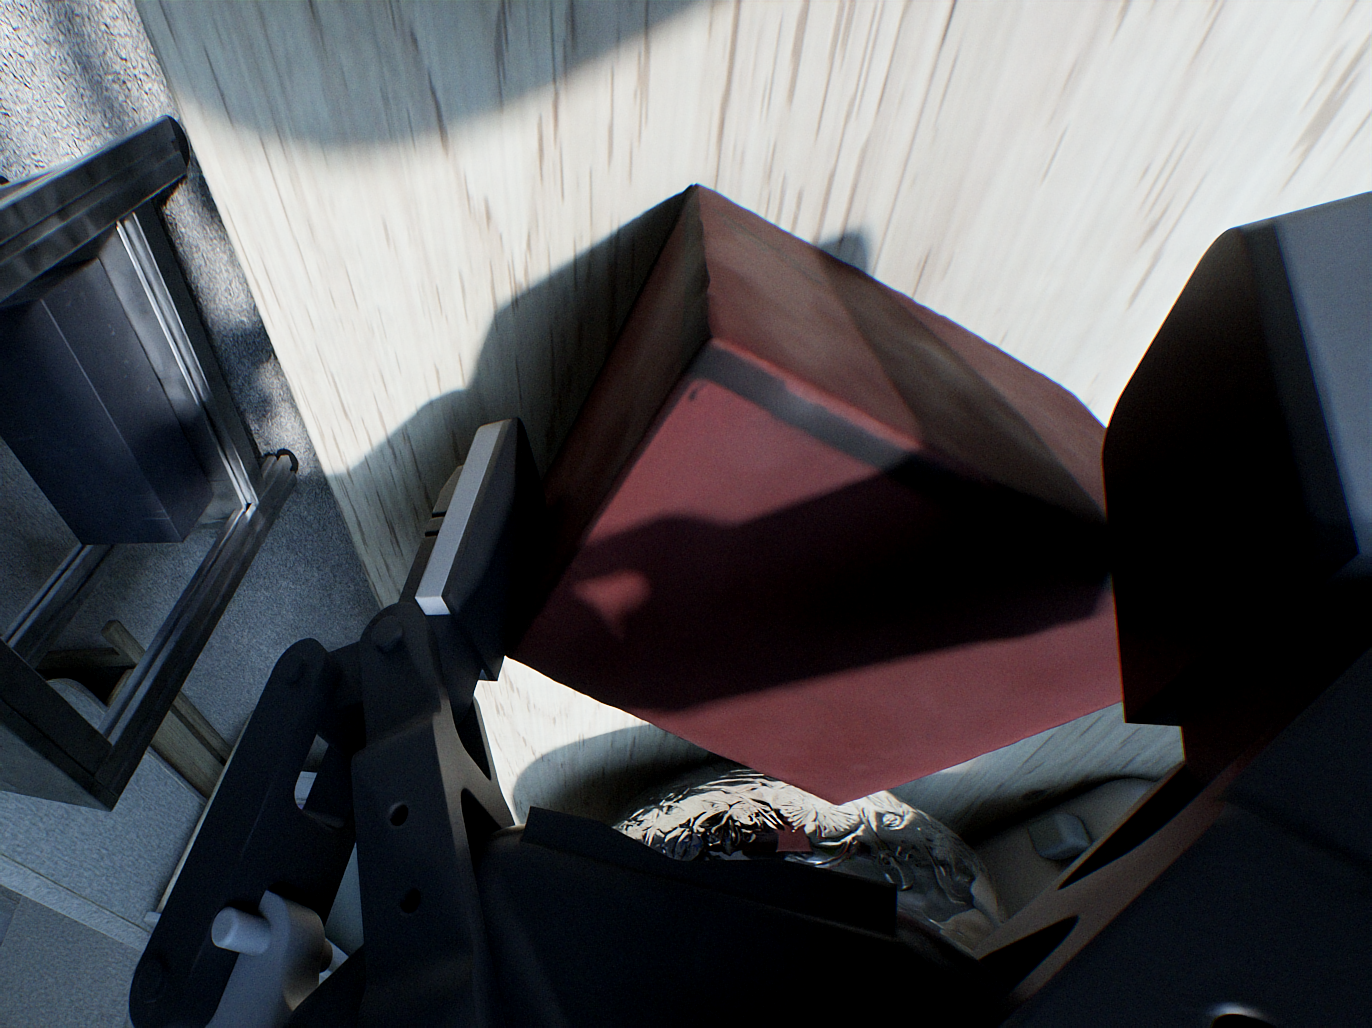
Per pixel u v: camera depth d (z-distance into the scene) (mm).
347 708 85
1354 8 56
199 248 649
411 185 88
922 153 71
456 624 83
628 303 92
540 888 52
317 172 90
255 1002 72
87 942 1451
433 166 85
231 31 80
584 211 84
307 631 1162
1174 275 73
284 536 969
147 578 1170
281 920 76
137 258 550
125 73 545
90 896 1170
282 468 800
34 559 1229
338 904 1605
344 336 108
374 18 75
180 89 86
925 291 81
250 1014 72
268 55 81
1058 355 83
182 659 639
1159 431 53
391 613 80
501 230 89
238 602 1150
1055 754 140
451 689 84
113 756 549
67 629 1431
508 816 83
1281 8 58
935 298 81
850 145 72
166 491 661
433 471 126
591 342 98
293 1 76
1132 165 68
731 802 147
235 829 78
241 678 1384
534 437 113
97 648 1442
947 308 82
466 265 94
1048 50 63
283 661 87
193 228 635
